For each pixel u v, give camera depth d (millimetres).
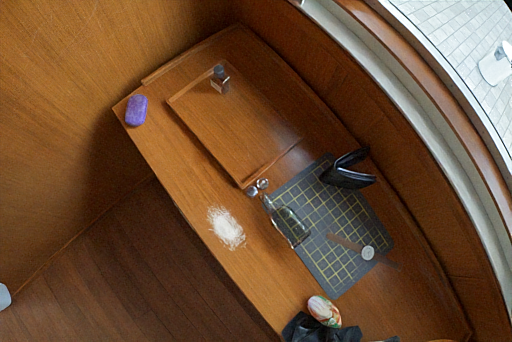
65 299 1435
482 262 458
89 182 1108
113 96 788
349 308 642
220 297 1451
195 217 680
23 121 578
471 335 632
